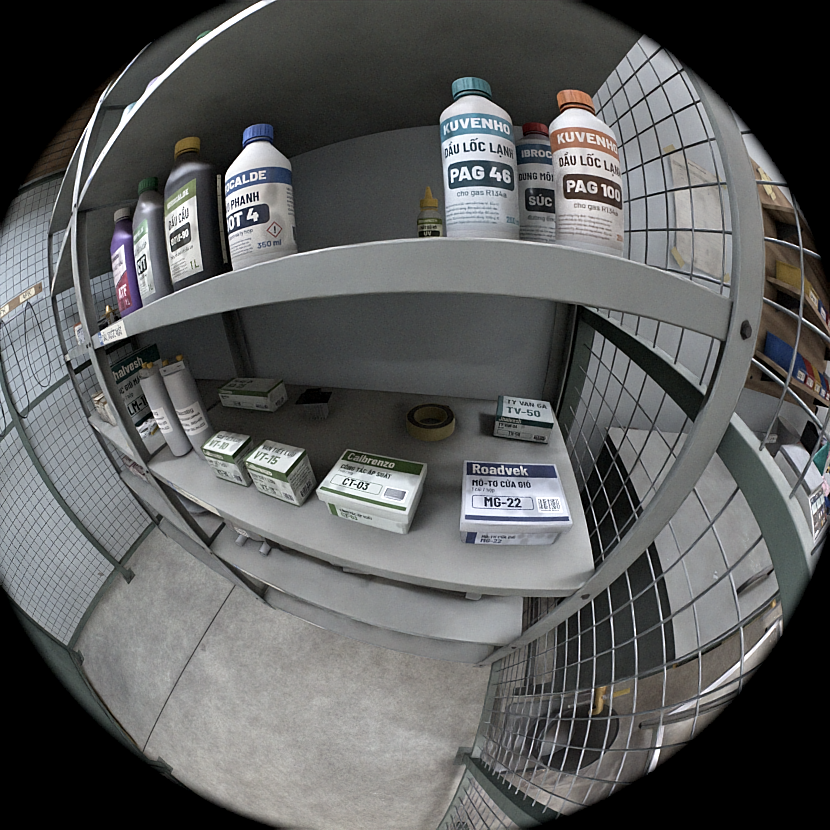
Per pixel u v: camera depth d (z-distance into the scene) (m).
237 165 0.149
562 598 0.538
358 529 0.348
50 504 0.397
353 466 0.382
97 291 0.695
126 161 0.133
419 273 0.123
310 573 0.599
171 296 0.169
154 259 0.241
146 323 0.197
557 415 0.597
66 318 0.498
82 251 0.200
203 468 0.452
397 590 0.562
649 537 0.162
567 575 0.253
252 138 0.148
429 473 0.437
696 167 0.168
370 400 0.657
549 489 0.316
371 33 0.080
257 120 0.227
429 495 0.397
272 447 0.392
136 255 0.241
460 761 0.305
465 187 0.139
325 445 0.513
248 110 0.188
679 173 0.212
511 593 0.263
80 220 0.157
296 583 0.570
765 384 0.302
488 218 0.146
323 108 0.247
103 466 0.841
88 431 0.753
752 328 0.061
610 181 0.103
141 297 0.283
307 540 0.330
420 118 0.315
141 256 0.238
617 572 0.197
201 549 1.004
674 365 0.190
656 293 0.090
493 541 0.308
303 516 0.366
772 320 0.211
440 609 0.512
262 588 0.885
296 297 0.145
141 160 0.161
